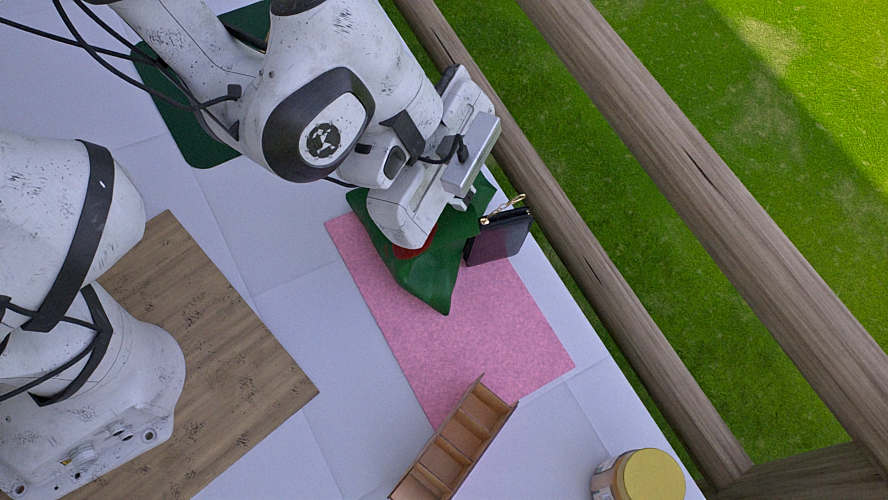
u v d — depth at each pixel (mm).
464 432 803
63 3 1027
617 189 1877
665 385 1290
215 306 837
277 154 557
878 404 846
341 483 774
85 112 949
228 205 912
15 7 1014
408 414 817
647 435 840
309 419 801
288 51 549
